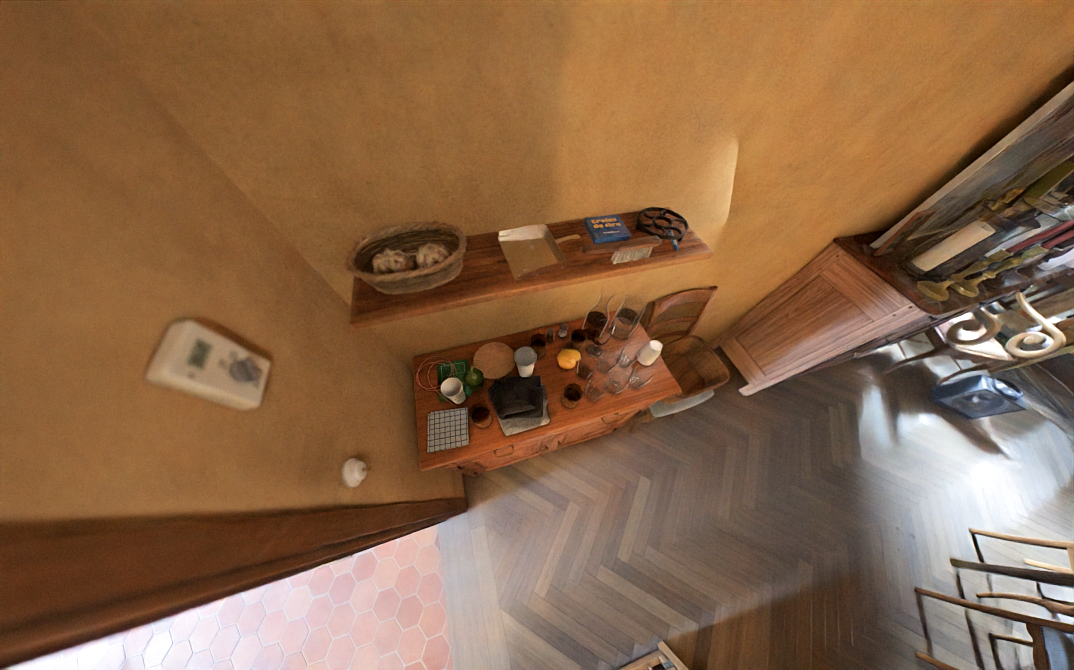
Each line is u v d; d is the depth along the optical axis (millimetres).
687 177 702
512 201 622
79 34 248
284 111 382
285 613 1256
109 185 261
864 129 717
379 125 432
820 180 853
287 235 534
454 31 366
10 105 194
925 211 990
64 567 176
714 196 788
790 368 1583
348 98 392
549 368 1031
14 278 187
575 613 1304
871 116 684
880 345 1748
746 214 901
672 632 1277
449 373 1002
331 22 325
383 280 485
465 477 1610
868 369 2127
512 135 504
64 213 222
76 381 212
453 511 1214
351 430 611
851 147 763
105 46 272
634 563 1417
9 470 168
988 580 1402
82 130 243
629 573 1395
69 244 223
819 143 720
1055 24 565
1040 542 1264
